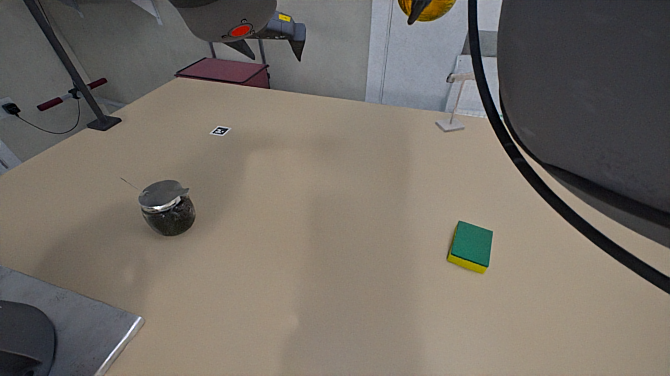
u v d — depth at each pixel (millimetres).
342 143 734
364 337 390
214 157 694
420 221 540
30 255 490
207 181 629
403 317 409
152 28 1446
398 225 534
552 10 69
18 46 1498
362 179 630
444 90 1197
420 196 590
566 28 68
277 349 379
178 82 1027
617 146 71
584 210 558
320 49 1246
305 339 388
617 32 60
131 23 1466
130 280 455
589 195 82
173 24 1393
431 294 434
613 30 60
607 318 406
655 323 401
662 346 379
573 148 80
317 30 1198
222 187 614
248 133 773
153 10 1363
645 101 61
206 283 450
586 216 547
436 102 1240
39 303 412
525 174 116
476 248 466
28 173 653
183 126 802
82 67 1792
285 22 467
